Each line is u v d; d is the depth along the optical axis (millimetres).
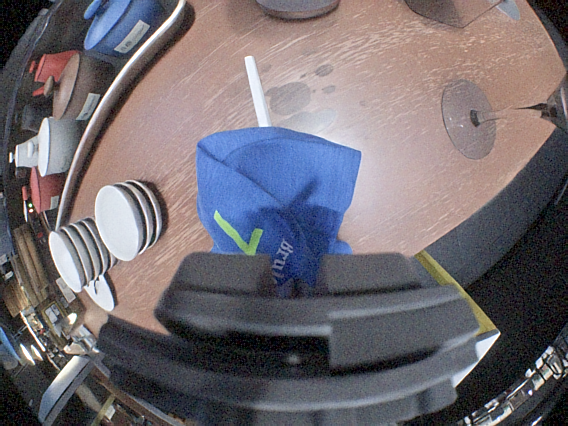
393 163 150
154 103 152
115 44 89
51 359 2254
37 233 219
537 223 818
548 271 484
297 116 147
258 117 142
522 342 393
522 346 375
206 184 138
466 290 1079
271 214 140
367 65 128
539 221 805
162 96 149
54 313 257
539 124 98
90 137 148
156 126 159
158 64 138
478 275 1055
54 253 116
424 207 157
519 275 711
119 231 159
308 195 150
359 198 162
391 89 132
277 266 159
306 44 128
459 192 149
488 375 437
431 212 158
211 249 187
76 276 135
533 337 342
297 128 151
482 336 197
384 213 163
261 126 144
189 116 154
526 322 453
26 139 128
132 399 716
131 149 168
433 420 449
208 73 141
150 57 128
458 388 518
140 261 209
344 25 117
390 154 149
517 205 861
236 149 129
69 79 76
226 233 153
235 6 116
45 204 148
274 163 142
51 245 111
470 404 379
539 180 751
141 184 156
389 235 168
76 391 1664
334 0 94
